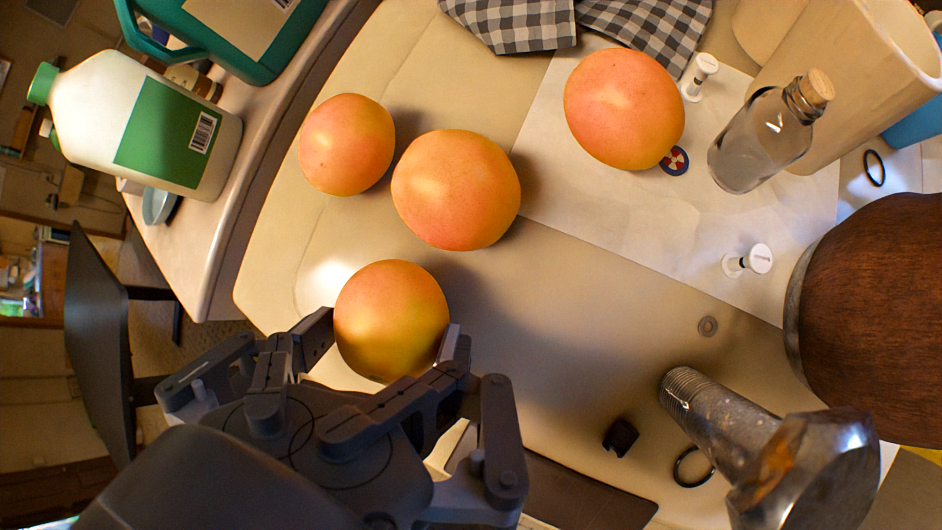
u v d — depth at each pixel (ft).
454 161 0.480
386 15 0.921
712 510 0.482
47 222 3.831
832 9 0.216
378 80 0.880
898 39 0.186
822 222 0.498
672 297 0.576
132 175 0.646
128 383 1.815
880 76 0.194
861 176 0.469
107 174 5.568
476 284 0.668
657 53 0.602
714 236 0.567
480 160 0.490
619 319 0.596
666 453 0.535
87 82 0.381
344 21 1.064
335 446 0.245
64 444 3.187
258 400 0.269
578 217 0.637
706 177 0.582
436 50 0.769
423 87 0.760
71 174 3.875
